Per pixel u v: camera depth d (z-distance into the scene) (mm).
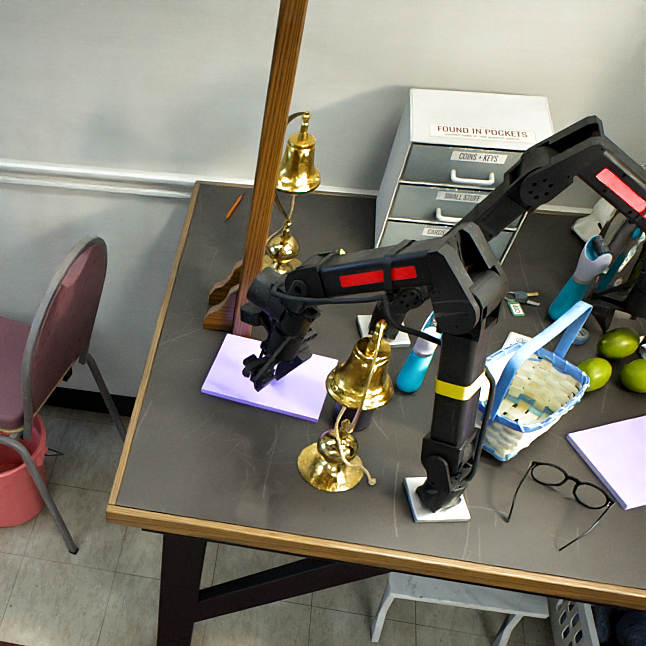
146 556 2260
